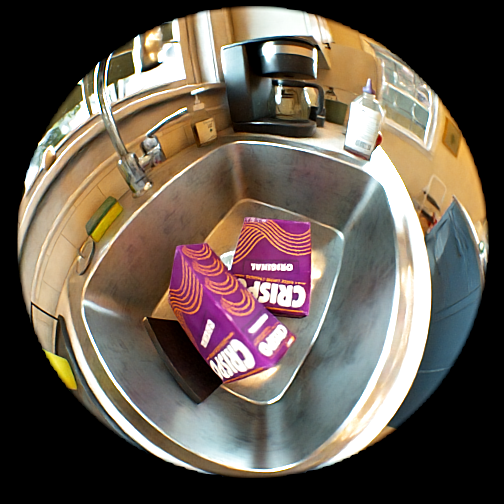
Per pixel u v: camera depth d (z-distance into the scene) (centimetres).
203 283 17.2
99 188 19.4
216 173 34.9
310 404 9.8
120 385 5.5
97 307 14.0
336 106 46.0
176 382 14.0
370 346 9.2
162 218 26.0
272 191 41.9
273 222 33.0
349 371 9.4
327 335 20.7
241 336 13.5
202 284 17.1
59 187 8.0
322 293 29.7
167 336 20.2
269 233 31.6
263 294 24.7
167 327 22.5
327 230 39.3
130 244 20.9
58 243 10.9
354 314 16.4
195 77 26.9
